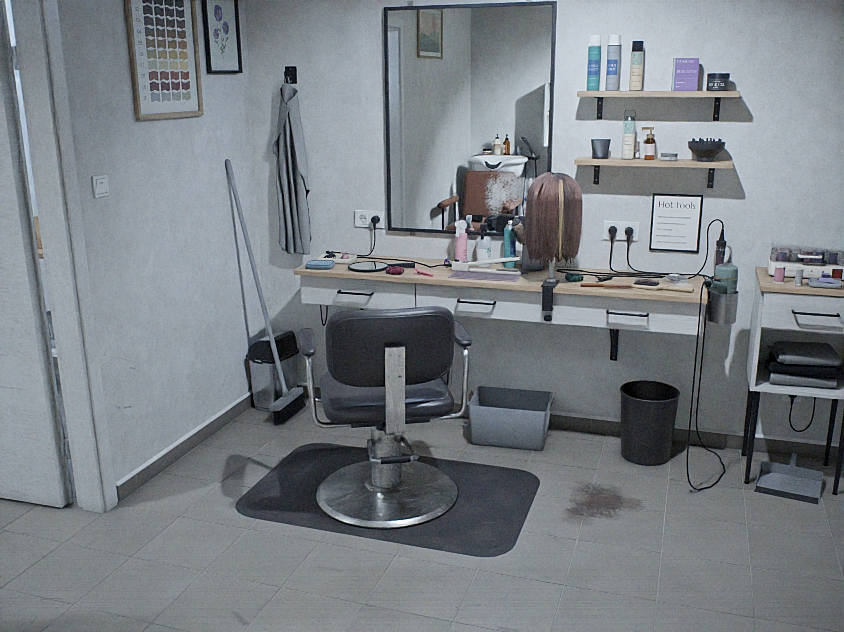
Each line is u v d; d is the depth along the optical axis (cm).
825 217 339.8
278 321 436.3
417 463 358.5
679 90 335.9
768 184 343.4
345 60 386.7
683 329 333.5
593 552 295.4
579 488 341.9
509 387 404.8
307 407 429.7
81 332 305.7
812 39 324.0
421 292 365.4
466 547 297.9
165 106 341.5
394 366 290.6
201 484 348.1
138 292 336.1
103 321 317.1
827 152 333.1
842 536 303.5
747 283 356.6
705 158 337.6
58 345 310.9
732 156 344.9
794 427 366.5
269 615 261.9
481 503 329.0
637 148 351.9
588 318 344.7
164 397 359.0
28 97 283.5
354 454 373.2
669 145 351.6
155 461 354.7
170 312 358.2
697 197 352.5
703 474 352.8
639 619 258.2
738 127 341.2
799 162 337.4
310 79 394.6
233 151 396.2
